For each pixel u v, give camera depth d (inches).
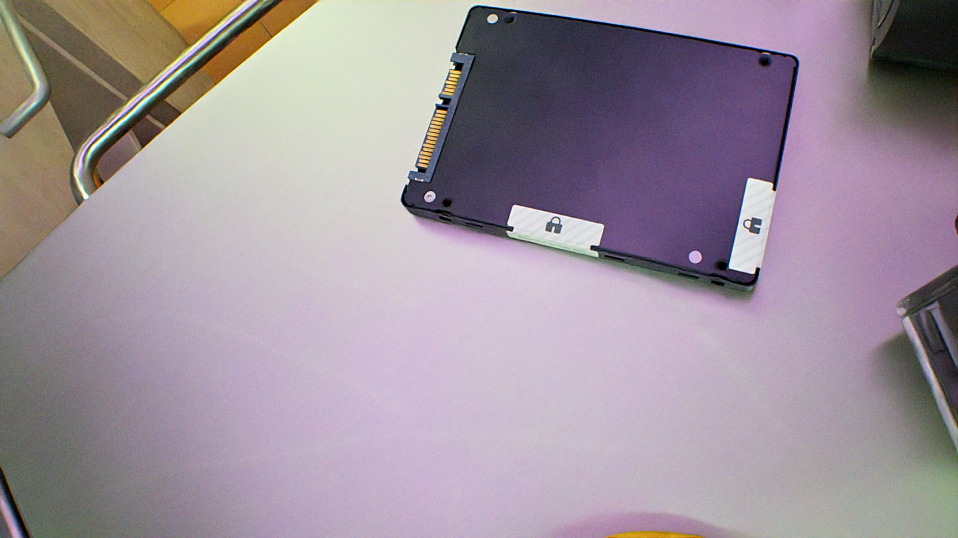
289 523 7.66
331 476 7.70
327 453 7.79
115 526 8.12
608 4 8.55
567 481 7.15
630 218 7.46
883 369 6.74
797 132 7.59
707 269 7.14
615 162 7.67
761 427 6.87
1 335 9.31
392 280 8.17
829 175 7.38
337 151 8.81
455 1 9.06
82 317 9.05
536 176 7.82
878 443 6.56
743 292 7.27
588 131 7.83
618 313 7.50
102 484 8.31
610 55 8.03
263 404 8.11
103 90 30.06
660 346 7.31
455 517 7.29
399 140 8.66
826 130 7.52
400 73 8.93
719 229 7.22
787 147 7.57
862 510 6.43
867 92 7.53
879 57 7.39
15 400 8.95
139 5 48.26
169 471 8.15
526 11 8.45
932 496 6.32
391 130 8.72
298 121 9.08
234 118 9.34
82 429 8.59
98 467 8.39
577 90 8.00
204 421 8.23
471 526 7.23
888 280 6.95
